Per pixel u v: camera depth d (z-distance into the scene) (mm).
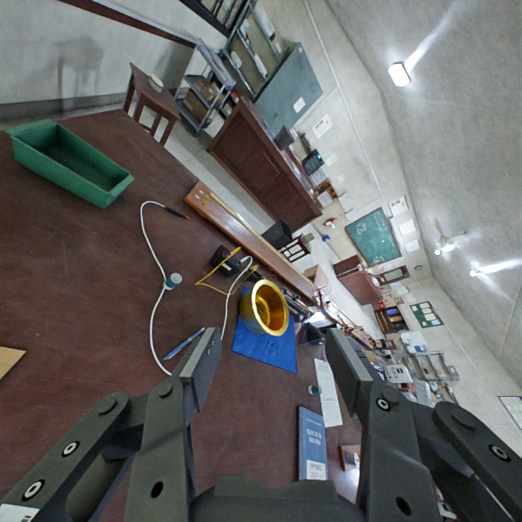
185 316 525
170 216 640
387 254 7261
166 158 755
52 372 304
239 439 493
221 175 2839
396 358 7222
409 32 1987
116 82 1635
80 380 324
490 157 2121
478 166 2361
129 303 432
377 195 5434
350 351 82
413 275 8181
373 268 8020
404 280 8513
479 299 4609
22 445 258
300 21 3139
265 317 804
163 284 508
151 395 63
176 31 1895
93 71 1370
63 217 405
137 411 63
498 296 3631
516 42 1258
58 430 285
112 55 1423
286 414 660
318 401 844
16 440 256
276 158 2805
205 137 2976
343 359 80
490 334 5183
